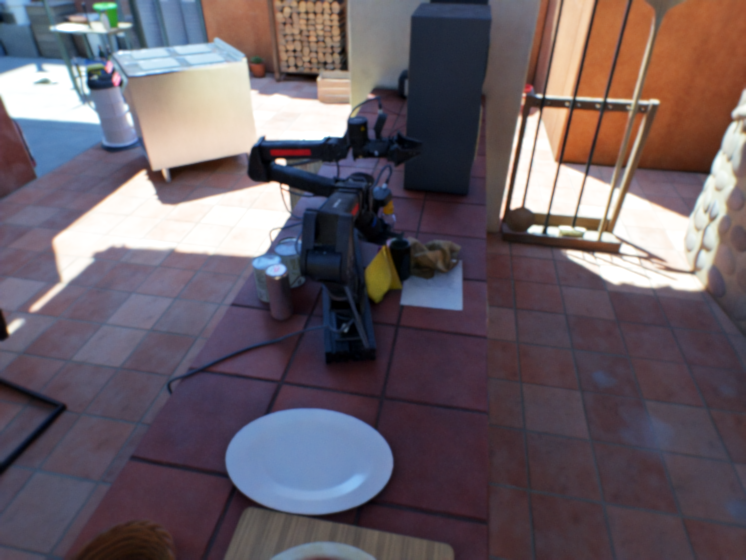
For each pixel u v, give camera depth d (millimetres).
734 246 2702
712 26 3644
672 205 3810
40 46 7444
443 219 1687
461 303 1318
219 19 6642
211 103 3864
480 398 1058
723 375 2389
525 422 2158
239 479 881
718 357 2488
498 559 1696
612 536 1762
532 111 5649
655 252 3270
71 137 4878
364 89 3004
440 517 847
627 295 2893
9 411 2184
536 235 3302
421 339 1205
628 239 3400
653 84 3944
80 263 3115
